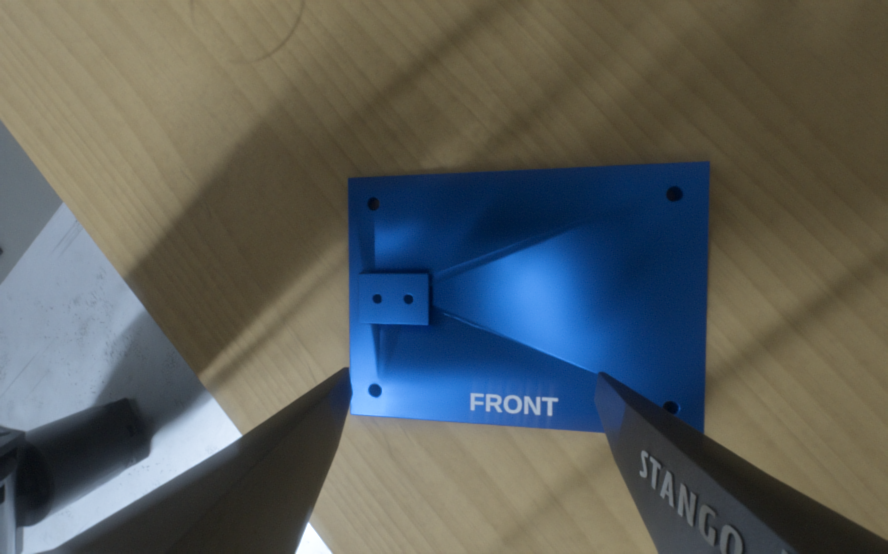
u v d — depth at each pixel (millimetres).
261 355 171
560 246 140
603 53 141
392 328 153
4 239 1162
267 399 171
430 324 150
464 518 157
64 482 216
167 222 178
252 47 167
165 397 263
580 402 141
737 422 137
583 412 141
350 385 99
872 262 128
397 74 155
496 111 149
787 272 133
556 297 141
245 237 171
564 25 143
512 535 153
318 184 163
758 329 135
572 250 140
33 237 1142
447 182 147
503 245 144
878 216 127
